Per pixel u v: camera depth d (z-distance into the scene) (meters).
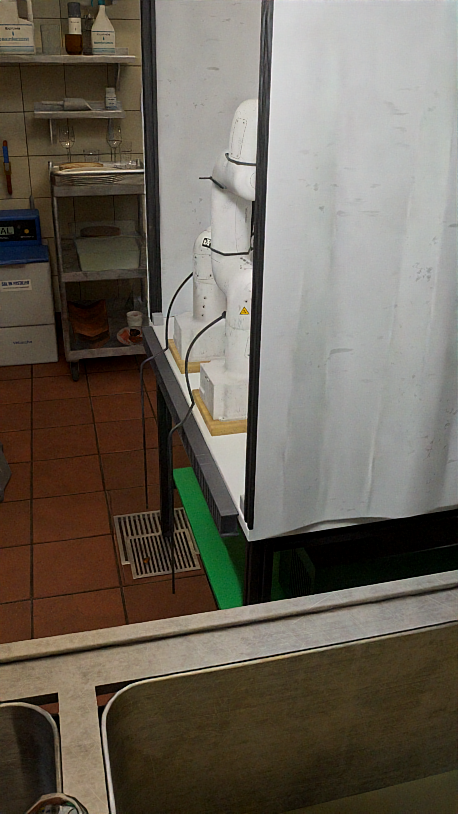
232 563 1.732
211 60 1.637
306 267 0.874
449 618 0.647
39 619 1.859
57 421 2.848
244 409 1.340
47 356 3.348
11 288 3.156
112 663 0.592
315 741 0.666
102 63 3.229
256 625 0.635
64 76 3.216
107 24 3.026
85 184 2.775
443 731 0.712
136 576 2.016
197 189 1.775
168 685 0.583
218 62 1.644
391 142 0.832
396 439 1.034
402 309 0.939
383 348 0.964
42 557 2.087
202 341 1.574
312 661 0.613
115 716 0.566
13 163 3.336
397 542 1.482
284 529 1.060
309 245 0.862
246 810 0.689
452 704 0.695
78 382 3.183
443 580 0.685
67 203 3.485
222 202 1.301
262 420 0.955
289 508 1.045
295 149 0.800
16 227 3.293
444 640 0.646
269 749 0.654
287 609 0.646
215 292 1.550
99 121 3.345
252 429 0.984
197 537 1.821
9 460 2.573
